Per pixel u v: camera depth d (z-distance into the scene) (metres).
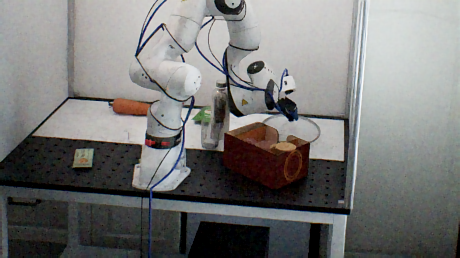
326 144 2.944
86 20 3.219
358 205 3.424
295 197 2.511
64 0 3.149
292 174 2.611
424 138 3.344
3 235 2.575
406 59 3.274
